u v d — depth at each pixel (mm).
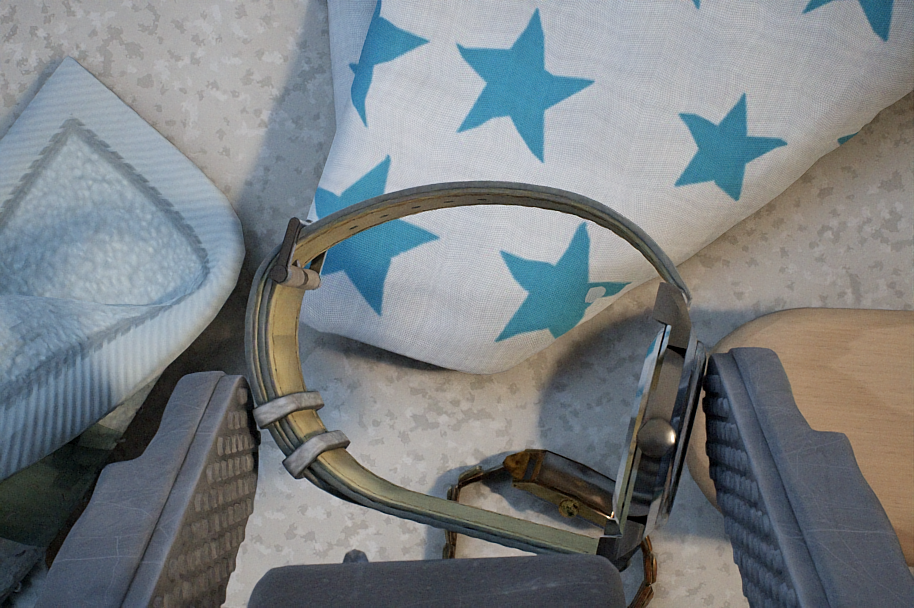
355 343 322
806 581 162
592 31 292
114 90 323
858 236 316
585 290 300
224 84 322
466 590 109
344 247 297
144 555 176
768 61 288
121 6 323
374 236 297
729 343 284
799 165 301
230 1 321
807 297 317
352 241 297
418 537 323
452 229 297
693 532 320
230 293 305
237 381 224
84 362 295
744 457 192
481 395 321
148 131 316
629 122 292
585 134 293
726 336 288
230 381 223
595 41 292
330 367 323
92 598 166
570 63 293
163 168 315
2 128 325
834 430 278
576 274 297
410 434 322
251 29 321
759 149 296
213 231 308
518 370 321
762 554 179
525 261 296
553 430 321
